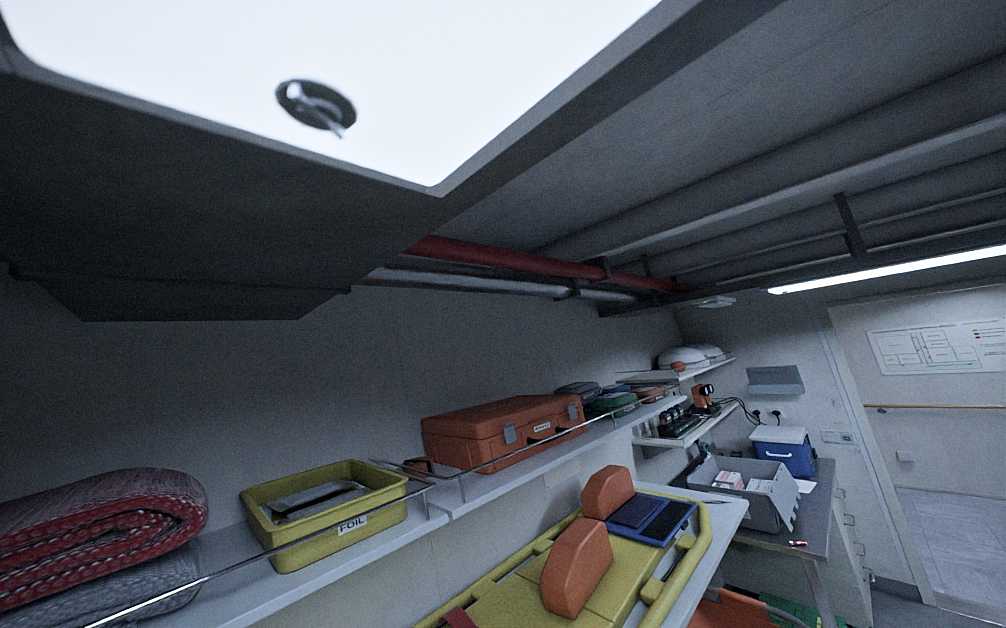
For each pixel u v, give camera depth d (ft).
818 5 1.383
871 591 5.855
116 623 1.115
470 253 2.181
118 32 0.368
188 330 2.075
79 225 0.868
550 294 3.483
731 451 6.950
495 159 0.809
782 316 6.625
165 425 1.906
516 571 2.821
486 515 3.160
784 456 5.699
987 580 5.780
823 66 1.721
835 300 6.088
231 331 2.218
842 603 5.049
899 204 3.405
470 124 0.579
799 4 1.368
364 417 2.645
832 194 3.525
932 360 8.678
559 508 3.823
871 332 9.411
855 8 1.417
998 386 8.013
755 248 4.253
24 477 1.559
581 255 3.664
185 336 2.059
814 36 1.532
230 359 2.177
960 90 1.891
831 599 5.133
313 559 1.434
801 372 6.462
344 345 2.683
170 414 1.930
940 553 6.543
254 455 2.135
